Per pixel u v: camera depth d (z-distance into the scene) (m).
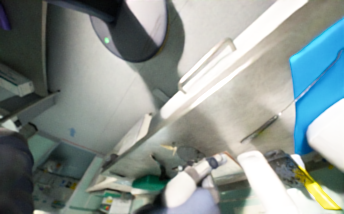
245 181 0.491
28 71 0.721
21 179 0.079
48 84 1.019
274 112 0.145
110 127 1.568
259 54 0.092
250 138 0.188
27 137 1.510
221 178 0.412
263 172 0.198
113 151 1.885
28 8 0.446
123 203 1.124
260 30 0.138
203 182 0.105
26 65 0.683
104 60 0.860
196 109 0.143
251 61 0.096
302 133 0.189
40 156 1.535
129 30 0.526
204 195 0.082
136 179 0.465
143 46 0.583
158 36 0.547
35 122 1.550
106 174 0.444
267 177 0.188
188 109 0.145
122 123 1.488
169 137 0.196
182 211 0.071
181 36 0.736
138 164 0.317
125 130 1.616
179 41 0.760
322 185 0.303
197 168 0.107
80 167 3.434
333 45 0.076
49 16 0.607
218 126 0.170
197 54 0.824
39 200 3.848
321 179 0.314
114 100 1.181
